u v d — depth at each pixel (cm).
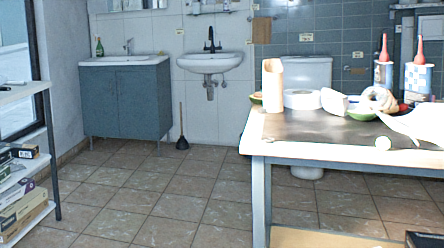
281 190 278.3
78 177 330.1
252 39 338.8
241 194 277.7
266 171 189.5
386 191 264.0
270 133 139.1
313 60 311.8
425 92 147.4
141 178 317.8
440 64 277.2
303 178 292.3
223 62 319.0
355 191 267.8
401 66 292.0
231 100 363.6
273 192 276.5
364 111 141.3
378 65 161.4
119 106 364.7
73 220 262.4
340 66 320.9
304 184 284.1
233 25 351.8
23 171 233.3
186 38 372.1
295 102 165.3
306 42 328.8
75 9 389.3
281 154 126.1
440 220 226.3
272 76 161.4
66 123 372.9
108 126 373.3
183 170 326.2
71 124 381.5
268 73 162.1
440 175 111.9
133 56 386.0
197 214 256.6
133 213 264.8
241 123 363.1
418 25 277.7
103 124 375.3
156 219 254.9
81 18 400.6
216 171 318.7
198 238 230.4
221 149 364.7
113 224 253.3
